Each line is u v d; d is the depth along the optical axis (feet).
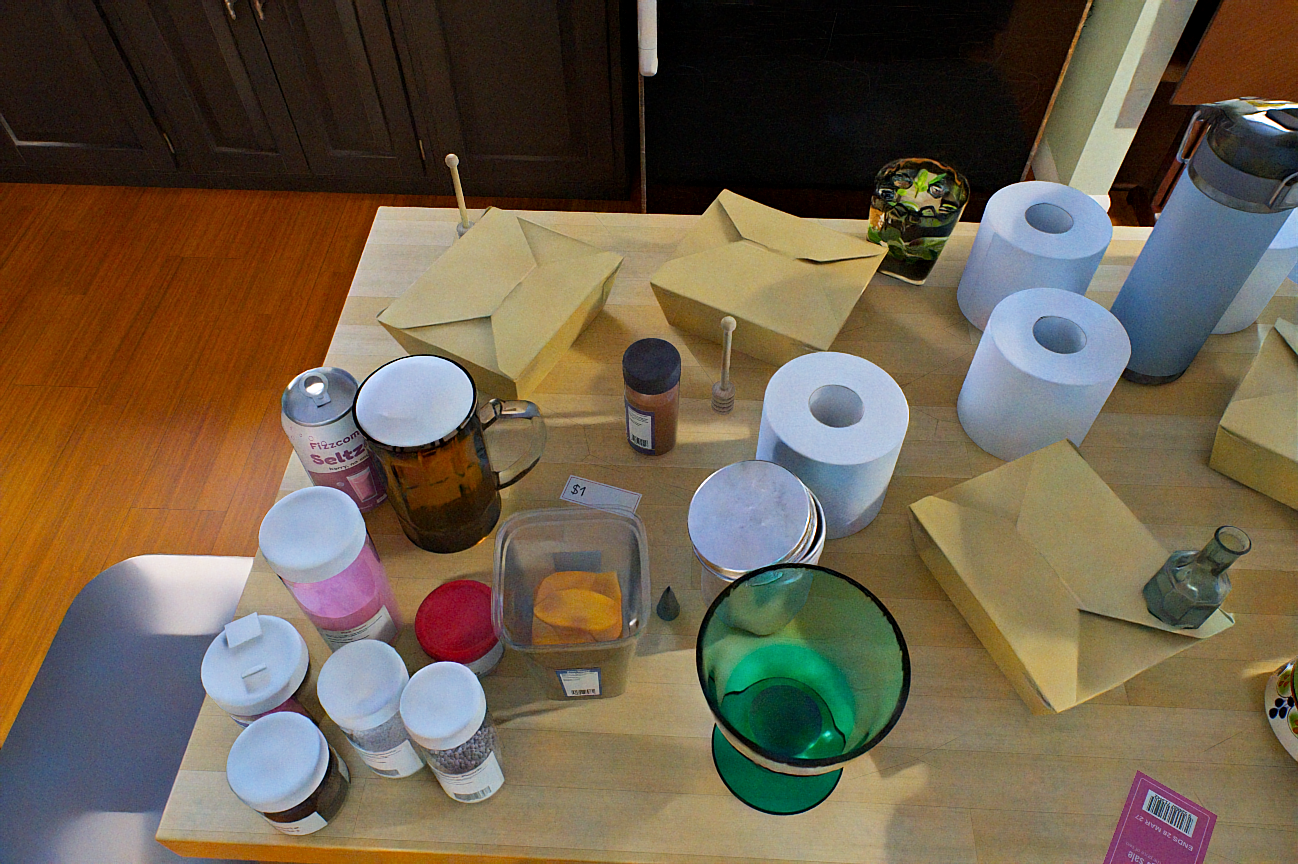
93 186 8.141
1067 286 2.699
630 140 7.843
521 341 2.623
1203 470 2.599
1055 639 2.078
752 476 2.141
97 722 3.100
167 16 6.547
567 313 2.703
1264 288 2.757
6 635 5.592
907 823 2.040
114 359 6.921
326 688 1.828
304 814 1.989
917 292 3.030
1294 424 2.438
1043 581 2.161
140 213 7.922
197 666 3.214
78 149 7.467
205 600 3.372
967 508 2.268
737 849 2.010
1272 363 2.583
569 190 7.925
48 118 7.258
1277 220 2.283
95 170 7.706
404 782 2.100
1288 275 3.048
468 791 1.963
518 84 6.814
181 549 5.939
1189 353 2.657
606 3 6.362
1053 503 2.295
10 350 6.982
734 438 2.677
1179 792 2.077
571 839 2.024
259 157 7.436
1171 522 2.498
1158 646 2.081
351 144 7.313
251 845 2.028
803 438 2.244
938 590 2.380
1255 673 2.243
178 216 7.895
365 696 1.818
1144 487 2.566
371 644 1.881
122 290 7.362
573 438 2.681
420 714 1.748
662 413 2.473
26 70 6.936
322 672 1.846
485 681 2.242
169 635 3.285
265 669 1.996
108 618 3.333
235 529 6.026
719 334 2.843
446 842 2.023
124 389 6.745
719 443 2.667
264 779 1.865
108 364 6.892
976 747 2.139
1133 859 1.993
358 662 1.860
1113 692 2.216
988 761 2.120
